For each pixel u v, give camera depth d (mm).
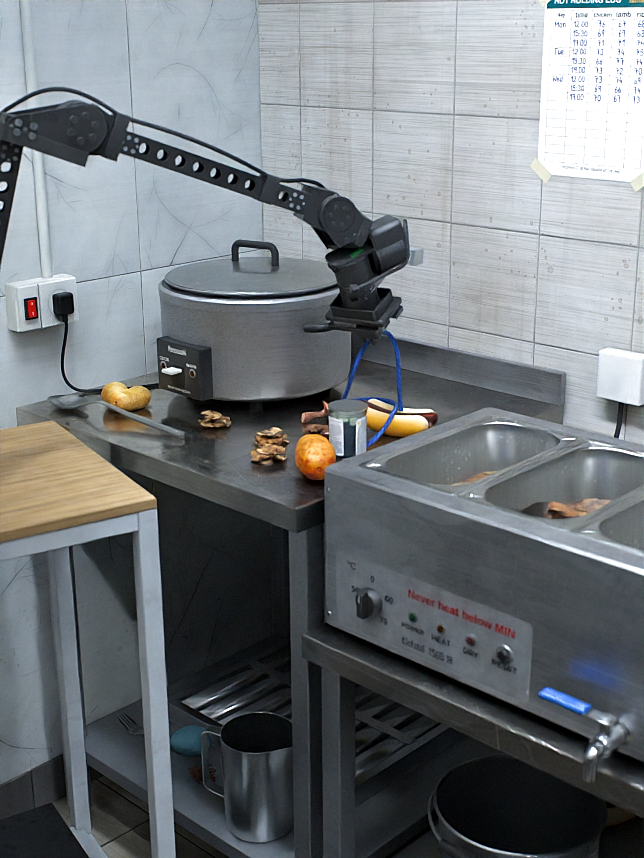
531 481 1756
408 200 2407
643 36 1988
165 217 2507
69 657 2181
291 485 1871
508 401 2273
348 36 2415
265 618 2995
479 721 1628
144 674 1819
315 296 2170
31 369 2352
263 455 1950
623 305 2132
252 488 1861
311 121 2536
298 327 2166
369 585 1754
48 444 1957
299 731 1949
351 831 1961
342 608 1806
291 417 2191
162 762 1862
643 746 1487
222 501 1898
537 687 1581
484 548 1588
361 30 2389
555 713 1570
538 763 1573
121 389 2222
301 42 2504
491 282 2315
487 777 2010
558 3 2080
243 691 2572
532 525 1559
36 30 2206
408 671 1735
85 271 2393
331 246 1901
